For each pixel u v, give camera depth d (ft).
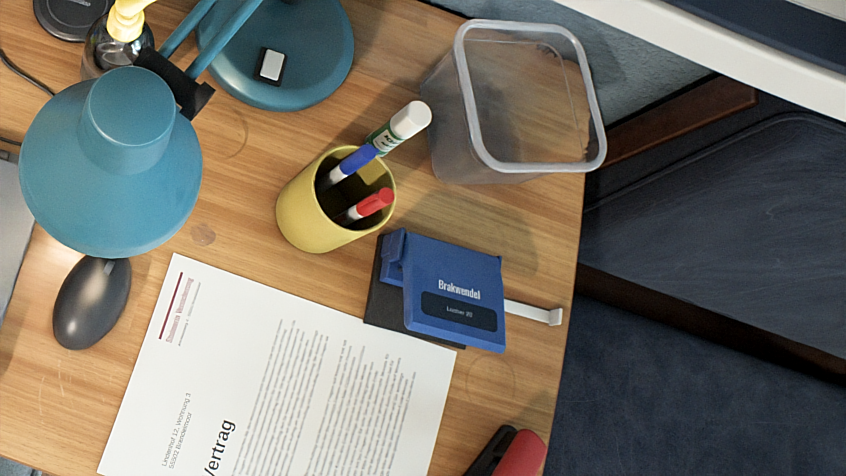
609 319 3.015
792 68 0.702
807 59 0.695
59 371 2.038
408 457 1.931
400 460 1.930
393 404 1.984
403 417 1.970
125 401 2.005
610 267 2.828
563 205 2.176
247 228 2.169
